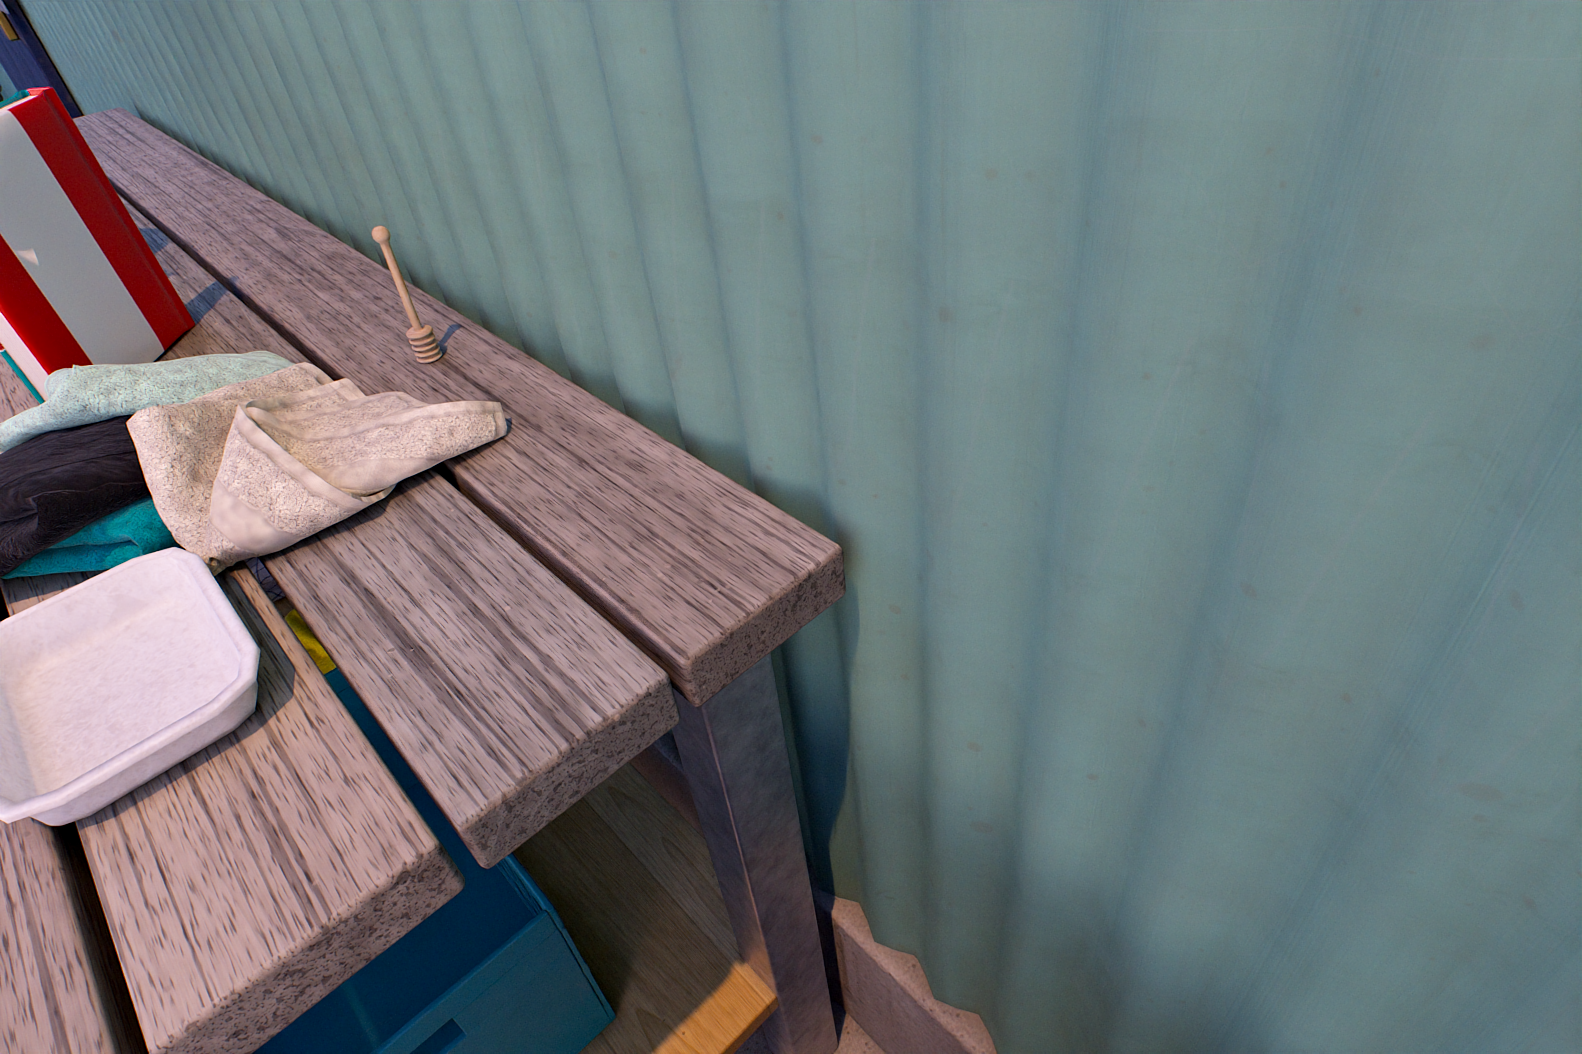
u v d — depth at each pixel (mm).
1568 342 233
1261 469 310
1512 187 223
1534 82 208
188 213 1069
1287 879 415
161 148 1317
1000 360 379
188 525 530
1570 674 267
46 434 579
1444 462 273
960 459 420
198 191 1134
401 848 378
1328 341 267
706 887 935
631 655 452
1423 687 310
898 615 555
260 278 888
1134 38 264
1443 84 215
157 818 401
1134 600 394
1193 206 282
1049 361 365
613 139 522
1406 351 256
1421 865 342
